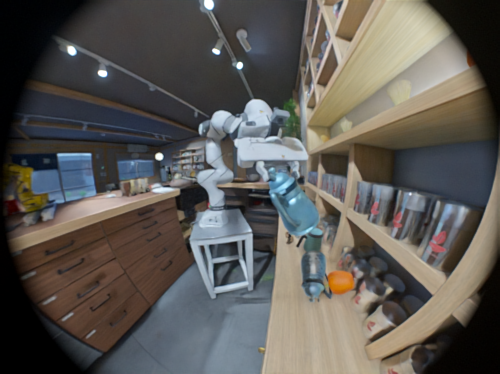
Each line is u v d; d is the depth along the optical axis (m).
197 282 0.841
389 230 0.147
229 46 0.600
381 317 0.086
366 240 0.325
